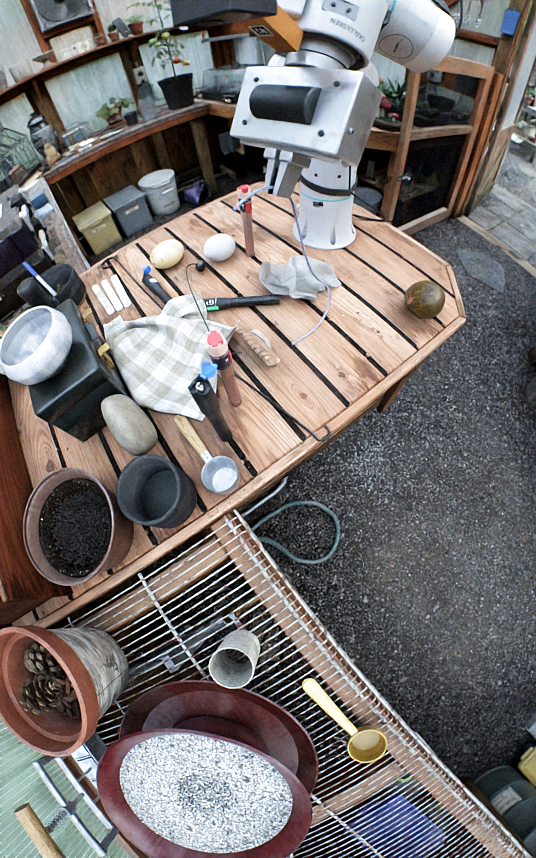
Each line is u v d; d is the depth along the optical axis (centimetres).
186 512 42.0
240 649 30.3
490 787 48.5
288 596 39.6
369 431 131.1
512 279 161.2
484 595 95.3
